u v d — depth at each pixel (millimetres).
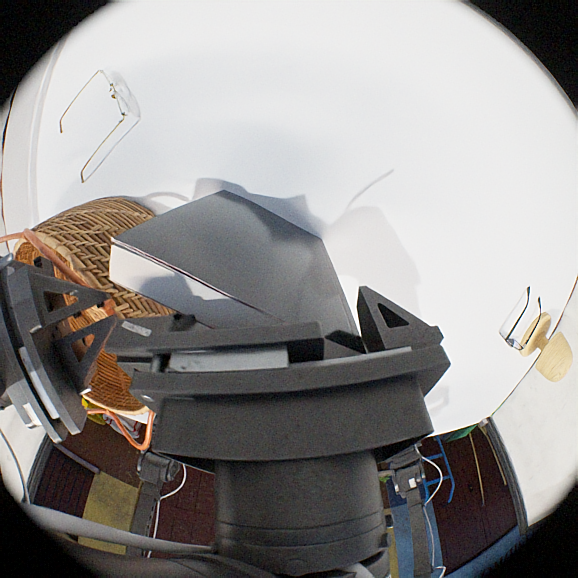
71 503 702
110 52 122
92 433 1476
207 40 152
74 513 612
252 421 56
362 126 224
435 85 177
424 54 150
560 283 321
